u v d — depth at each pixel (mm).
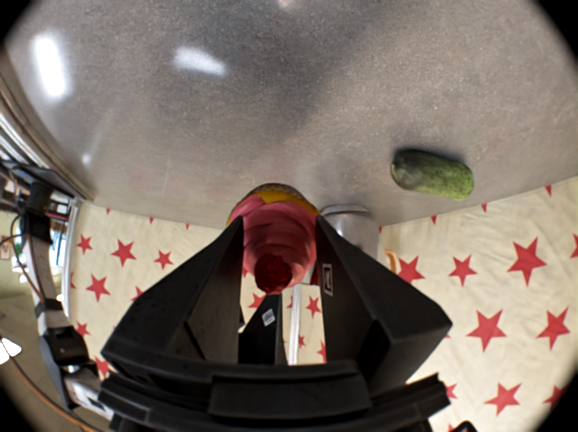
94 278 535
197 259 66
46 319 147
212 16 85
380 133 198
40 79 71
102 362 451
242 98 165
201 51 112
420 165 196
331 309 77
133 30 79
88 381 142
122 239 631
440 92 124
